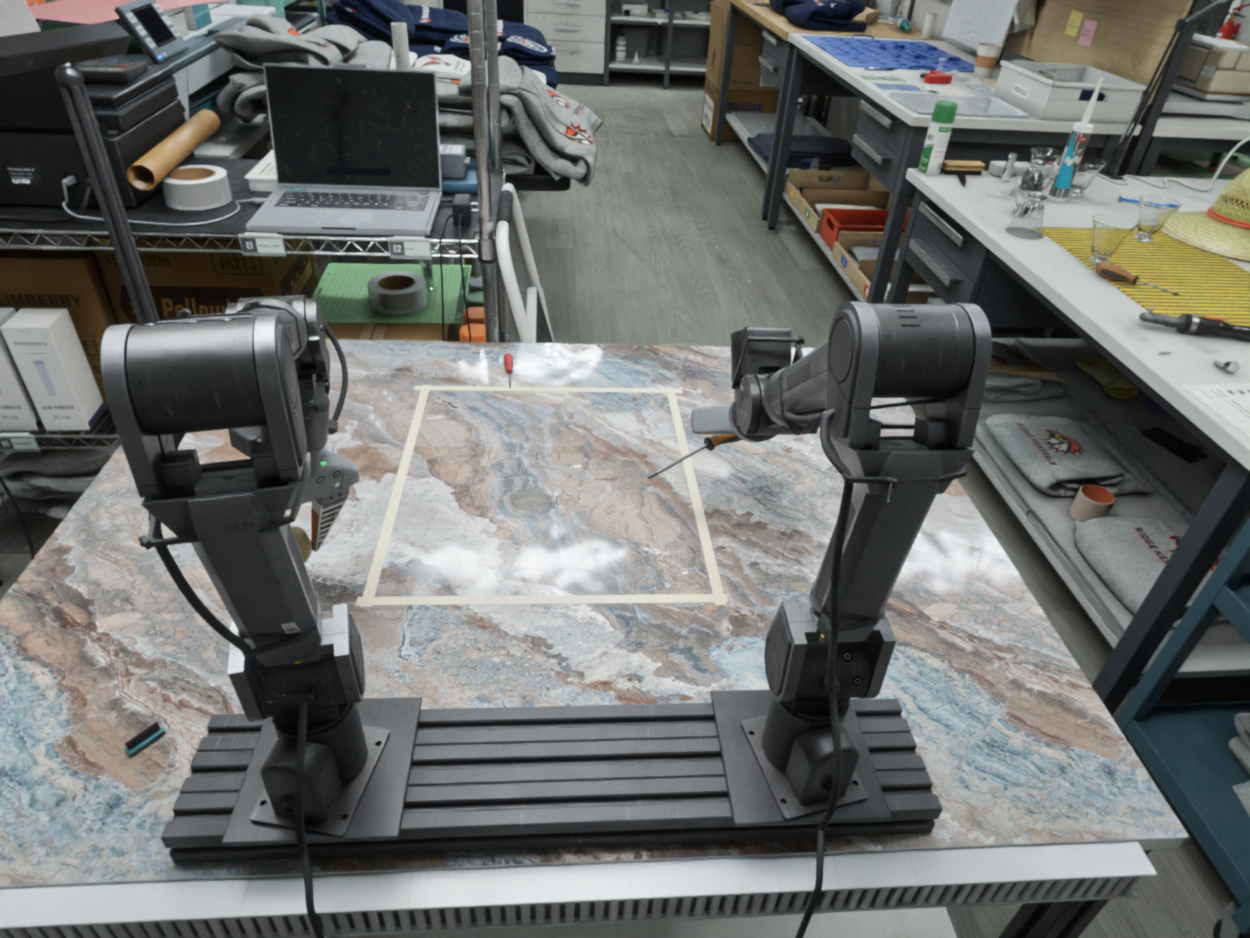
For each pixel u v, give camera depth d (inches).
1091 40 107.83
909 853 28.24
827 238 136.31
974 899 28.39
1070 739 32.38
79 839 26.78
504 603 36.50
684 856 27.55
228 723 28.86
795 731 26.69
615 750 28.92
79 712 30.66
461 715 29.72
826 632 23.82
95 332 65.14
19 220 55.91
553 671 33.57
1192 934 55.29
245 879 26.19
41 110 54.51
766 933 44.96
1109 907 56.45
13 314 62.23
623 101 248.68
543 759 28.61
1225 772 58.15
